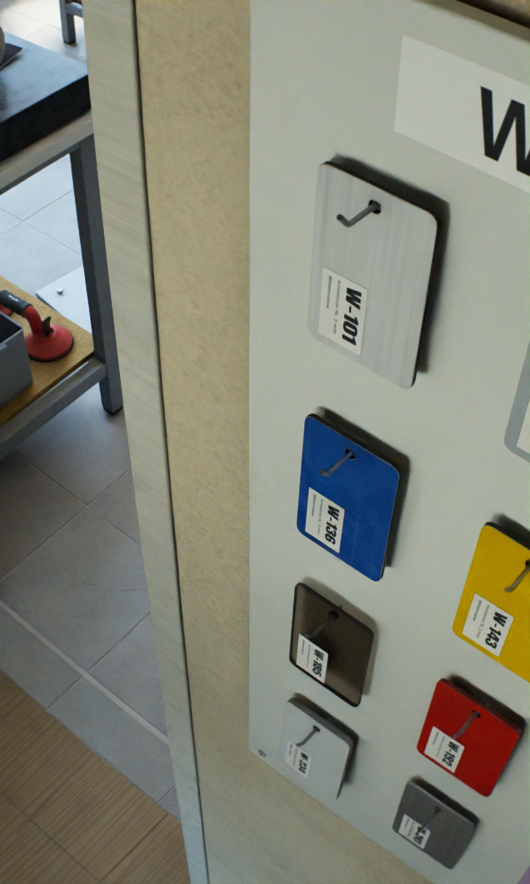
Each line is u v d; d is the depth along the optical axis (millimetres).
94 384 2524
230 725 895
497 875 697
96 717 2107
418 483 501
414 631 580
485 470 463
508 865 676
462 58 345
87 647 2217
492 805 640
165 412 653
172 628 849
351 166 411
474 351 426
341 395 501
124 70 489
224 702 871
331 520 550
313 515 558
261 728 813
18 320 2594
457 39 342
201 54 449
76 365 2496
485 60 340
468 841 694
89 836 1933
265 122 428
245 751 910
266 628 700
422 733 622
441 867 751
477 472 467
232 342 561
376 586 579
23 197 3269
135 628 2252
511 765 595
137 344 627
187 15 440
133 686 2157
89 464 2551
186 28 445
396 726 661
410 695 625
